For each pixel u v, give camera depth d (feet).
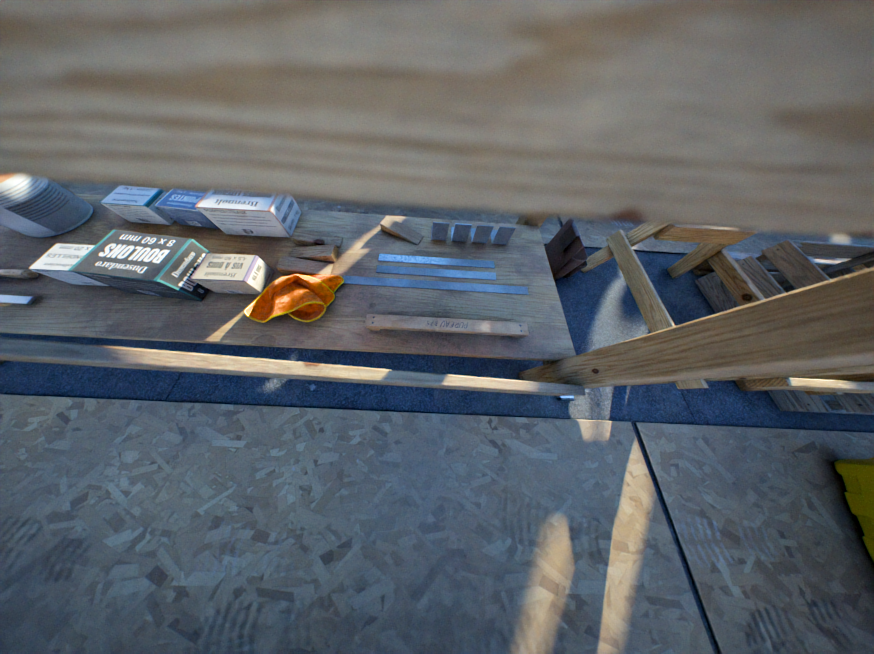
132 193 1.970
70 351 0.776
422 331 1.729
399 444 1.945
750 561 1.700
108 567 1.514
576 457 1.968
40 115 0.186
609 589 1.589
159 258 1.536
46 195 1.852
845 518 1.860
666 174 0.210
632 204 0.242
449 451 1.939
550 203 0.245
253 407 2.022
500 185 0.227
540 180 0.221
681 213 0.250
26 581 1.465
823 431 2.185
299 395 2.119
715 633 1.516
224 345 2.309
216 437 1.899
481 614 1.501
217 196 1.868
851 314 0.543
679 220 0.259
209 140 0.199
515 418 2.094
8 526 1.581
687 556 1.695
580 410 2.187
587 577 1.612
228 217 1.896
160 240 1.612
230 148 0.205
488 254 2.152
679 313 2.805
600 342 2.552
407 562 1.601
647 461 2.009
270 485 1.766
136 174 0.233
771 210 0.241
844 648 1.514
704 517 1.814
